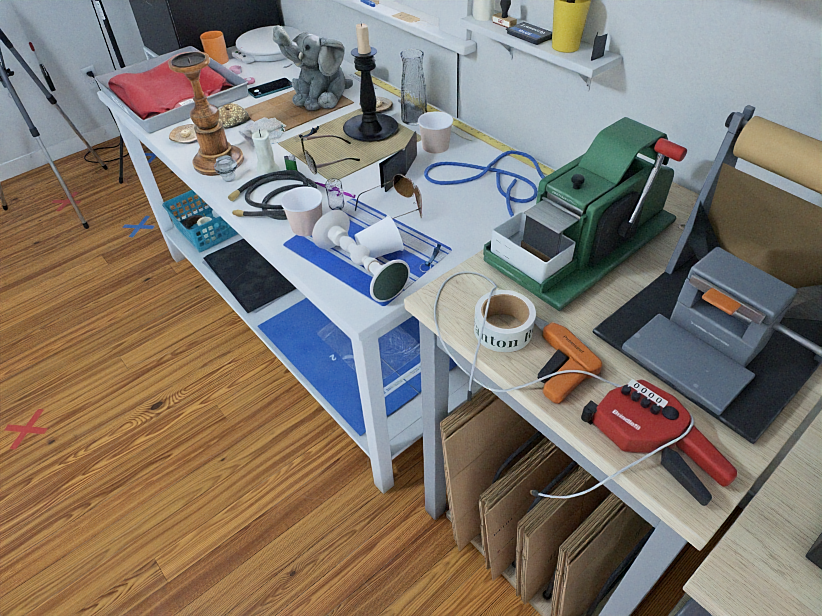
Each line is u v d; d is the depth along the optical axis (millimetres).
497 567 1530
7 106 2846
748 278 897
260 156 1559
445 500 1668
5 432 1939
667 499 811
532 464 1432
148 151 3161
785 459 847
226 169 1544
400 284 1251
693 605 806
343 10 2005
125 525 1710
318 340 1958
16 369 2127
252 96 1928
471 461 1416
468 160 1633
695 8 1130
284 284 2142
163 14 2063
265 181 1571
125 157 3126
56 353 2177
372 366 1339
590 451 870
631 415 863
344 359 1899
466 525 1562
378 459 1616
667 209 1266
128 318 2295
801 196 1153
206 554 1647
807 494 809
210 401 2013
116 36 3008
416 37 1791
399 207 1490
